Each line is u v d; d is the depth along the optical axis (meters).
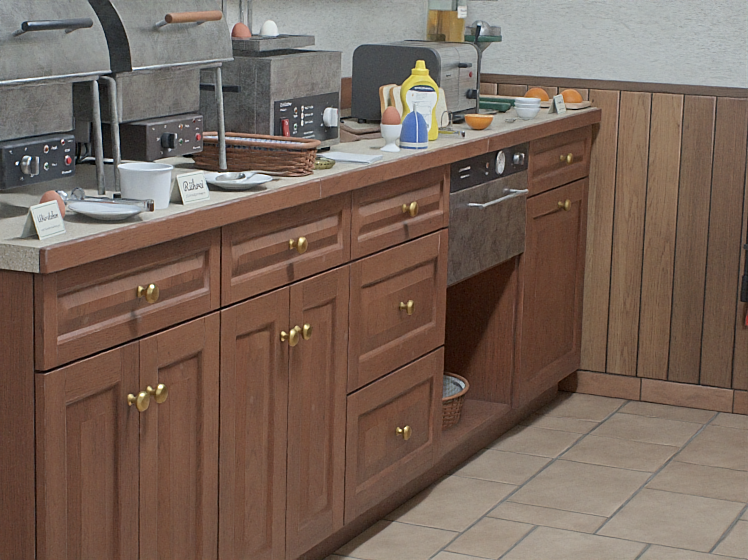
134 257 3.012
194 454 3.288
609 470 4.767
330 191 3.648
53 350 2.816
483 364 4.966
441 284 4.332
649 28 5.301
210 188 3.424
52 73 2.986
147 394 3.037
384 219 3.977
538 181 4.929
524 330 4.948
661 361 5.447
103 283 2.946
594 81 5.389
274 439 3.574
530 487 4.599
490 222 4.606
